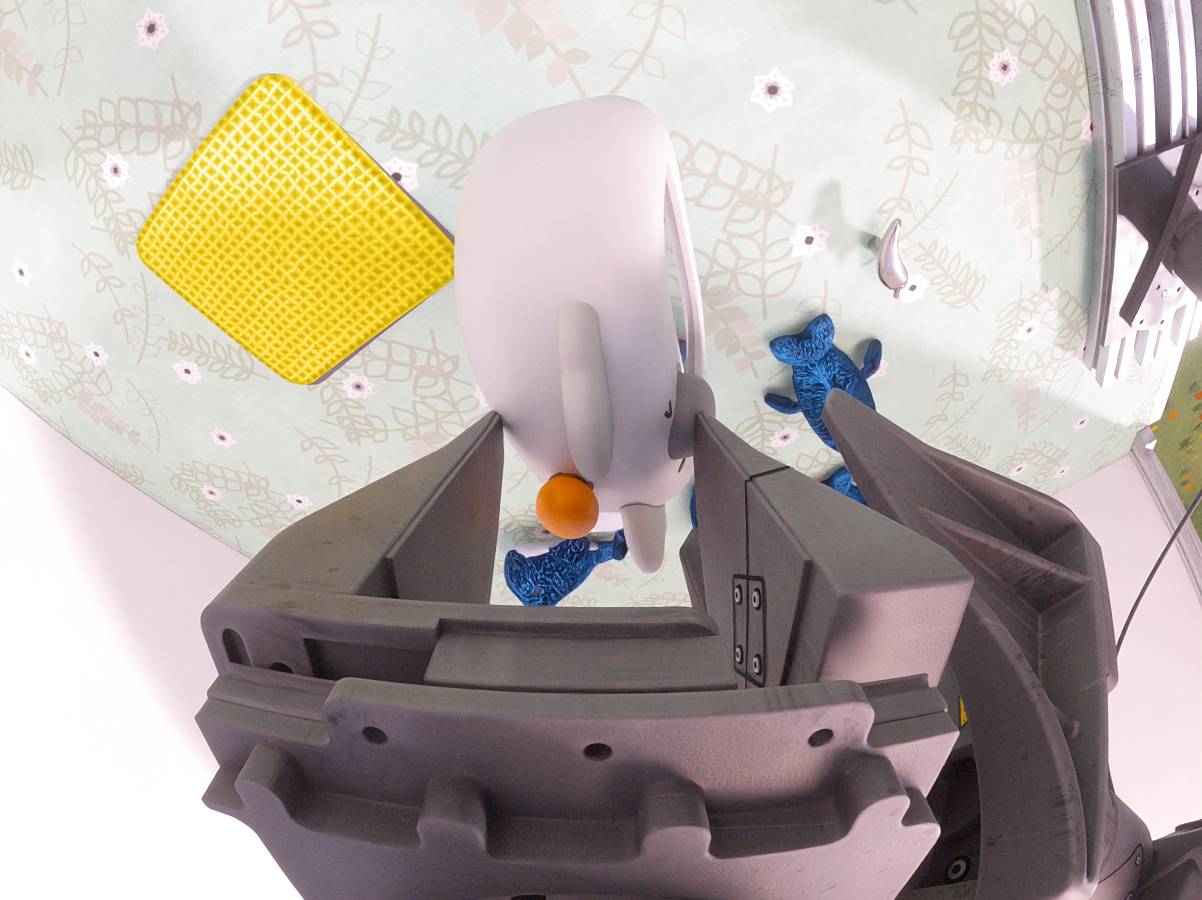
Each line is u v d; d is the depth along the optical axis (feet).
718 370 1.493
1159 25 0.562
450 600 0.306
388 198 1.039
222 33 0.711
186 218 0.976
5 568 1.071
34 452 1.298
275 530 1.929
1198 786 1.075
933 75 0.881
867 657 0.213
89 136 0.767
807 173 1.074
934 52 0.841
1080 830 0.174
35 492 1.266
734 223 1.165
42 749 0.943
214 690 0.164
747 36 0.851
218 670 0.191
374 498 0.279
